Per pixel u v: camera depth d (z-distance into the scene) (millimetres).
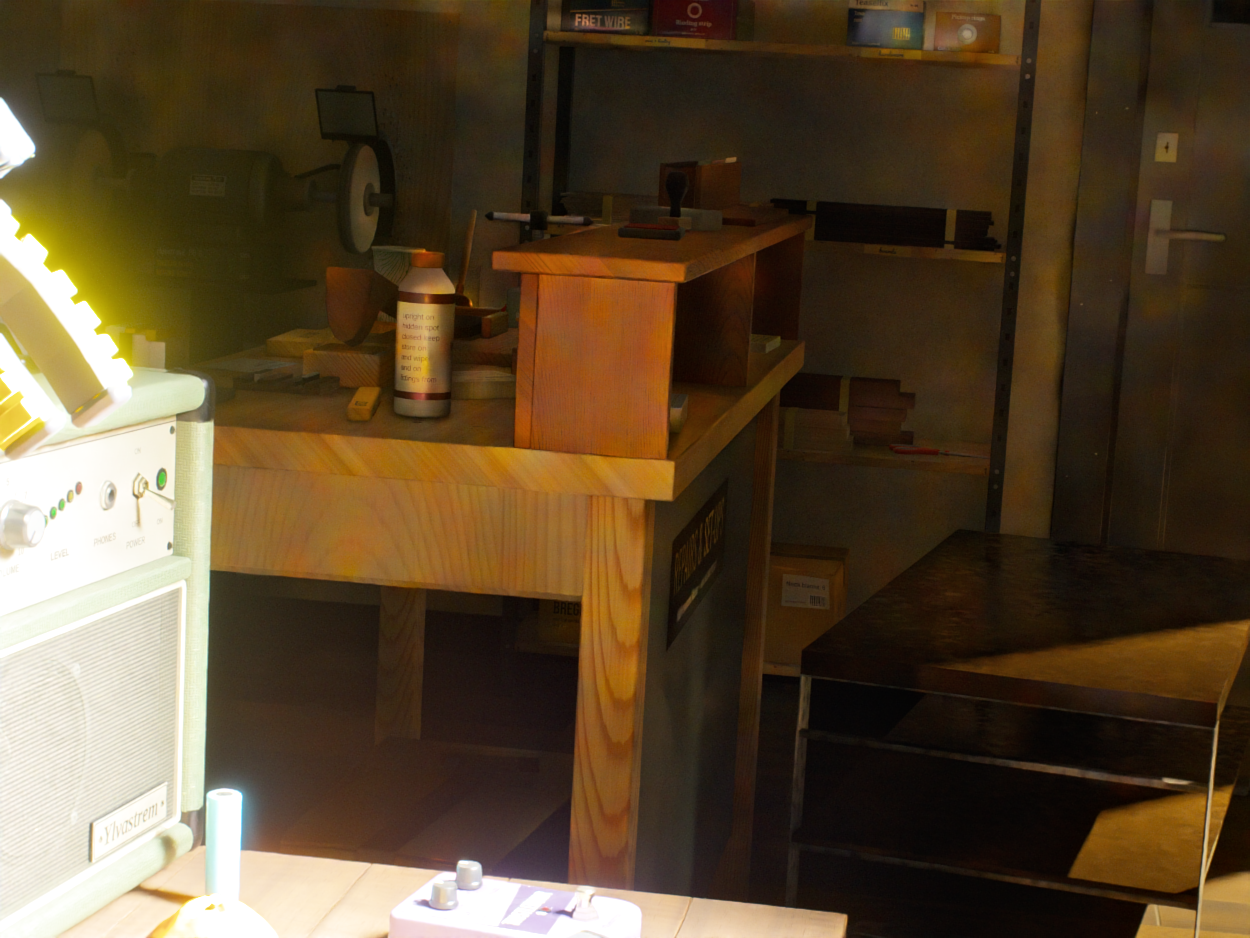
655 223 2854
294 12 5058
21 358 1232
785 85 4923
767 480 3513
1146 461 4988
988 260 4553
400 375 2437
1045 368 4921
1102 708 3298
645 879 2674
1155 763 3983
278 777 4176
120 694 1244
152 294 5197
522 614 5173
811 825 3520
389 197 4862
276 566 2365
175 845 1305
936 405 4967
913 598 3853
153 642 1276
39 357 837
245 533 2365
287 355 2927
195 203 4856
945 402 4963
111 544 1231
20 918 1156
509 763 3505
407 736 3658
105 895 1227
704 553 2985
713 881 3613
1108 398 4885
